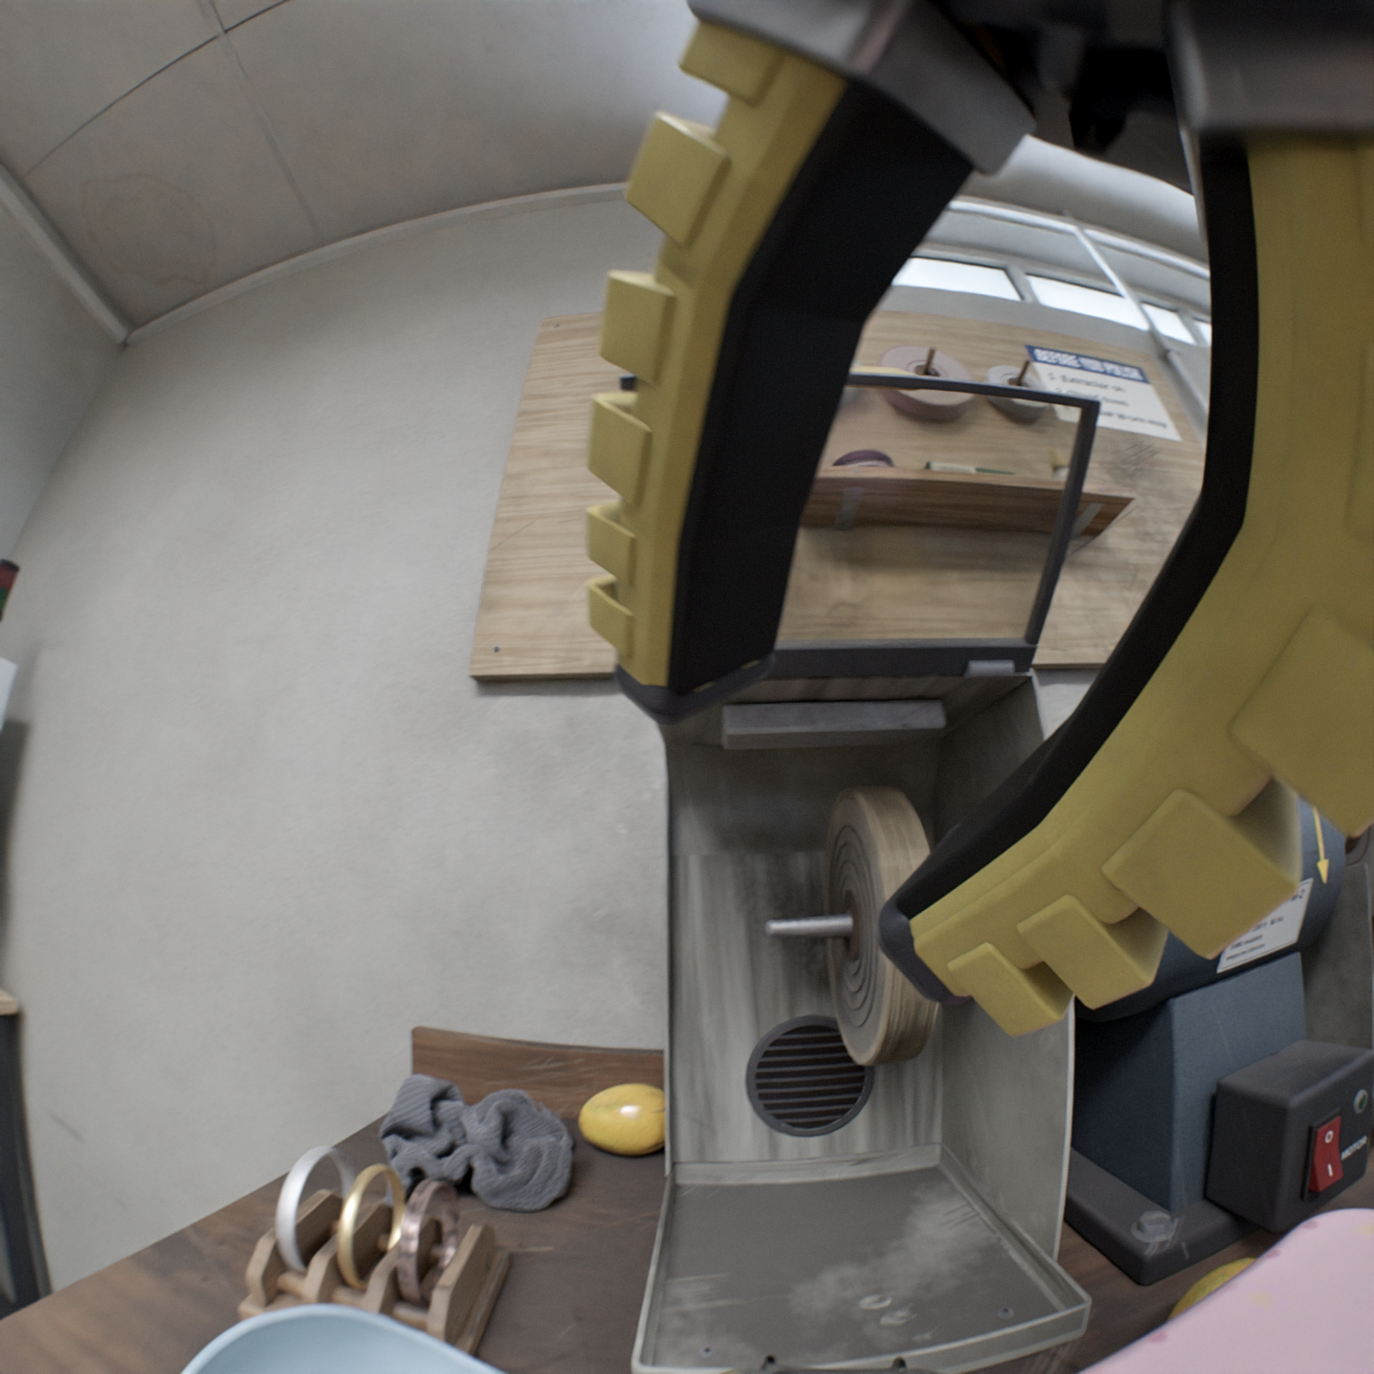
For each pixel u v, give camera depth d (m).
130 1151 0.374
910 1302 0.164
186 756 0.566
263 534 0.678
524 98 0.760
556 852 0.522
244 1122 0.412
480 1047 0.439
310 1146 0.410
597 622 0.076
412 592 0.627
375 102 0.696
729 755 0.383
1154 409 0.679
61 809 0.542
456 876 0.515
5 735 0.590
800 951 0.365
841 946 0.296
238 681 0.599
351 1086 0.438
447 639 0.603
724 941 0.370
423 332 0.810
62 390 0.820
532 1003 0.472
